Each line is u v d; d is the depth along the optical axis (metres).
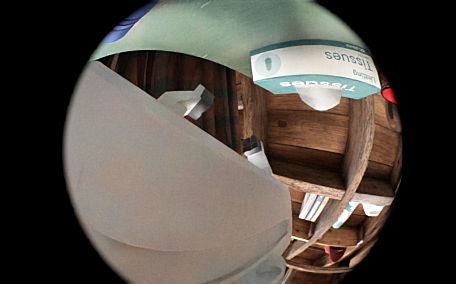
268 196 0.055
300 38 0.064
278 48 0.097
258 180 0.051
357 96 0.074
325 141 0.305
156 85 0.128
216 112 0.285
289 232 0.069
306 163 0.385
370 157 0.146
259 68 0.134
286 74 0.111
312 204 0.301
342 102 0.206
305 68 0.088
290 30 0.054
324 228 0.229
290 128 0.397
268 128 0.467
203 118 0.237
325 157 0.318
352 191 0.153
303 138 0.369
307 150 0.370
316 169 0.333
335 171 0.284
